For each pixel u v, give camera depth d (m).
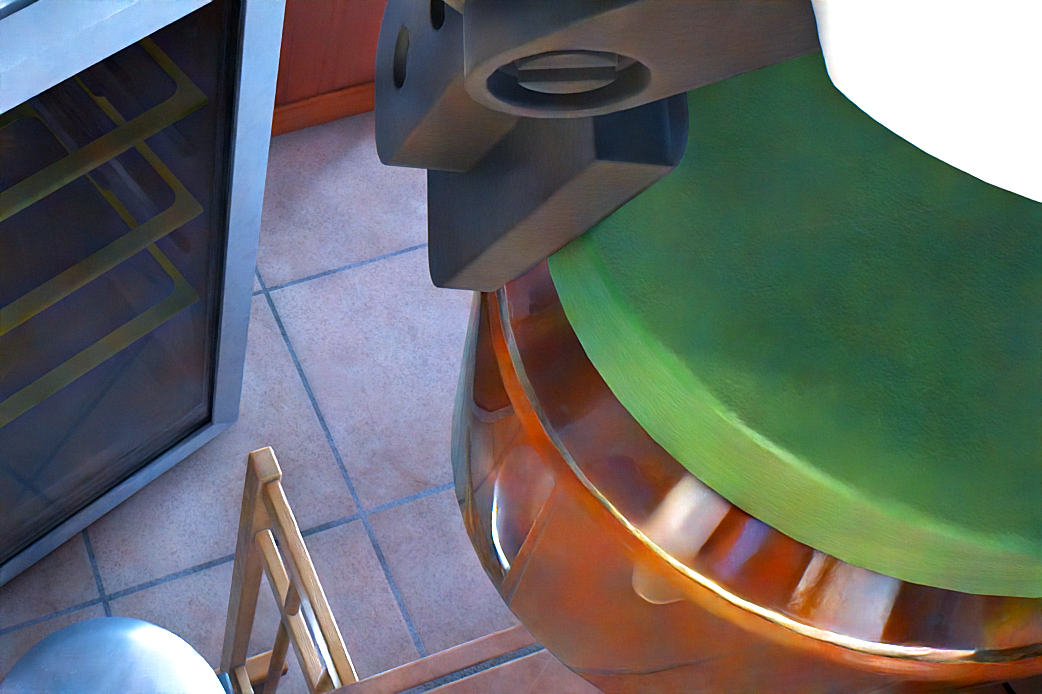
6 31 0.810
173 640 1.000
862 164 0.098
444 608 1.392
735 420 0.090
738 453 0.093
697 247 0.097
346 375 1.577
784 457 0.088
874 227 0.096
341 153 1.805
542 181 0.088
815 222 0.097
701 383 0.092
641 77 0.075
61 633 1.005
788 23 0.065
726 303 0.094
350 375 1.577
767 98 0.103
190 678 0.973
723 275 0.096
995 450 0.086
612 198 0.085
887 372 0.090
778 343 0.092
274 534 1.447
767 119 0.102
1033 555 0.083
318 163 1.794
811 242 0.096
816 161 0.099
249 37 0.945
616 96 0.076
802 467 0.088
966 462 0.086
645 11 0.065
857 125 0.100
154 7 0.843
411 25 0.102
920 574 0.093
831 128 0.100
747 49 0.068
